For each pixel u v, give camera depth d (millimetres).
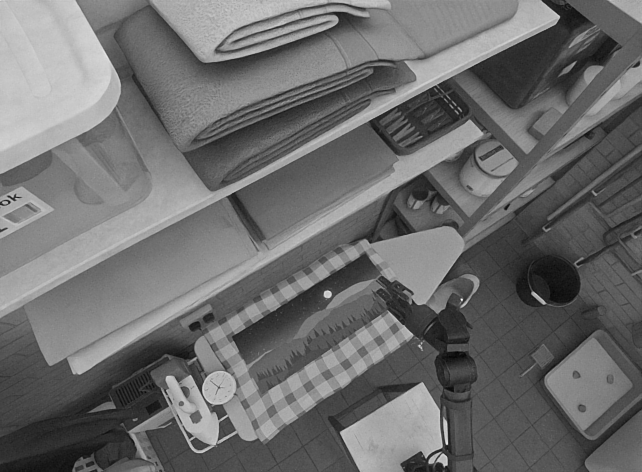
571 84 1203
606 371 2165
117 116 422
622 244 1774
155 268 794
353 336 1375
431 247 1512
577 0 762
